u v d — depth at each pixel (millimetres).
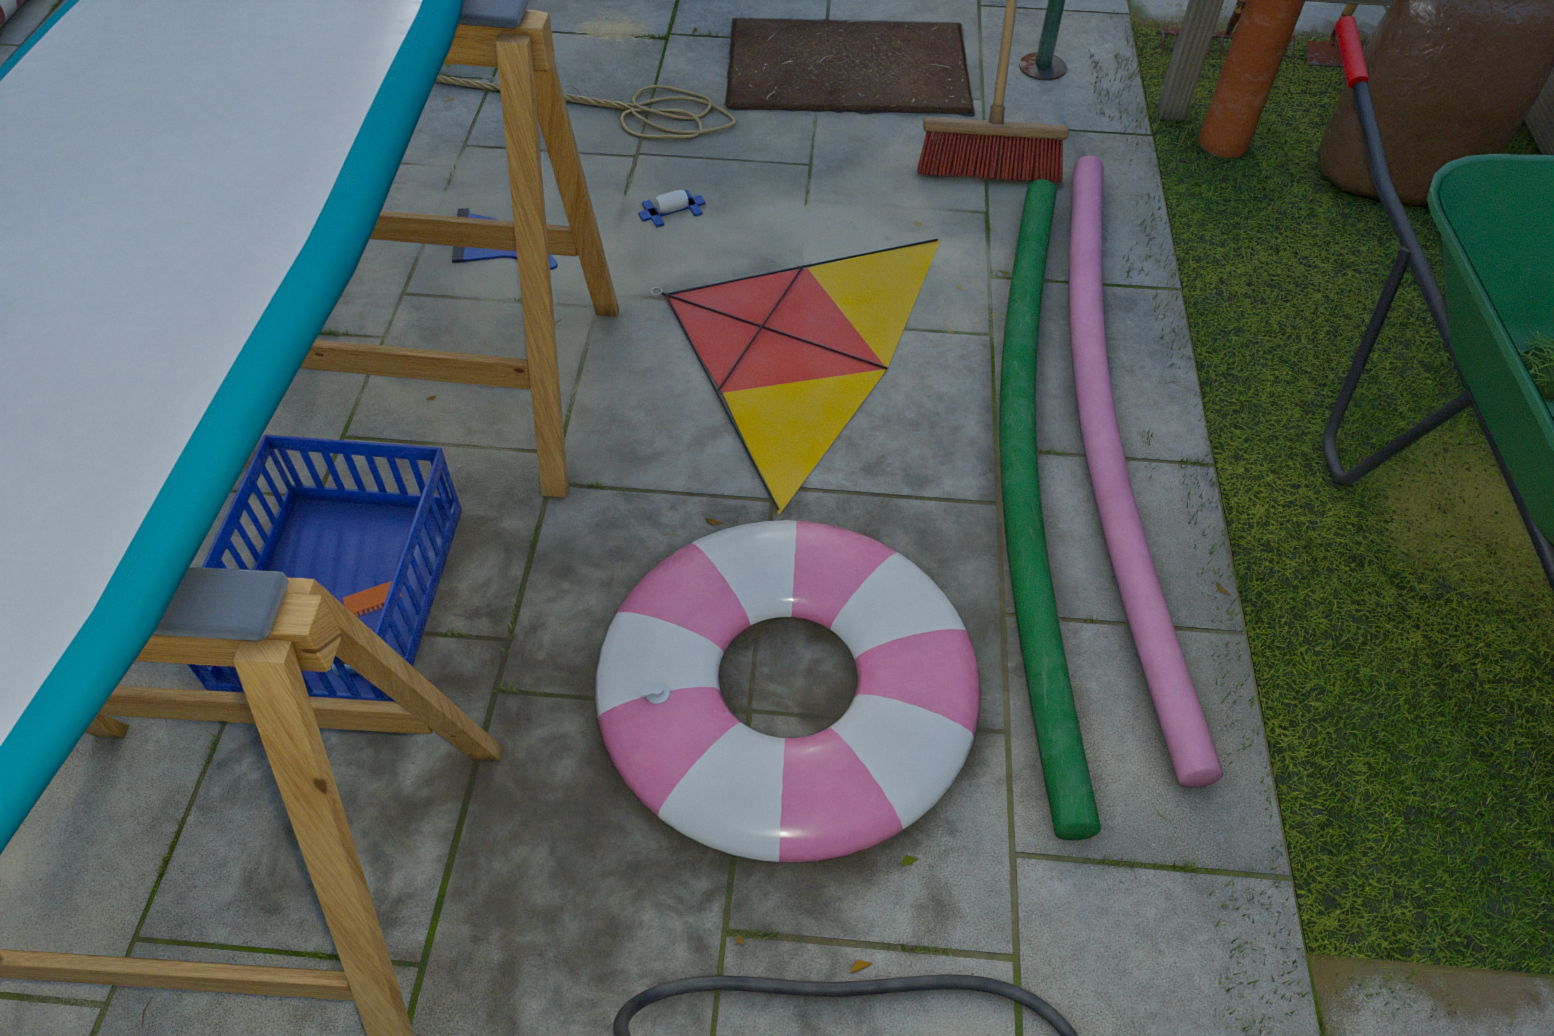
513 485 2087
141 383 1056
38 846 1670
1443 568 2006
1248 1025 1534
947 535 2033
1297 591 1972
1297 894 1655
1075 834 1669
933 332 2350
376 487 2080
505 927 1610
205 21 1415
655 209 2555
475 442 2148
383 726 1553
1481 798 1748
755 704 1826
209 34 1395
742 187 2620
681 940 1603
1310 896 1653
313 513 2034
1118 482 2028
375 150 1285
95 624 924
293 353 1113
